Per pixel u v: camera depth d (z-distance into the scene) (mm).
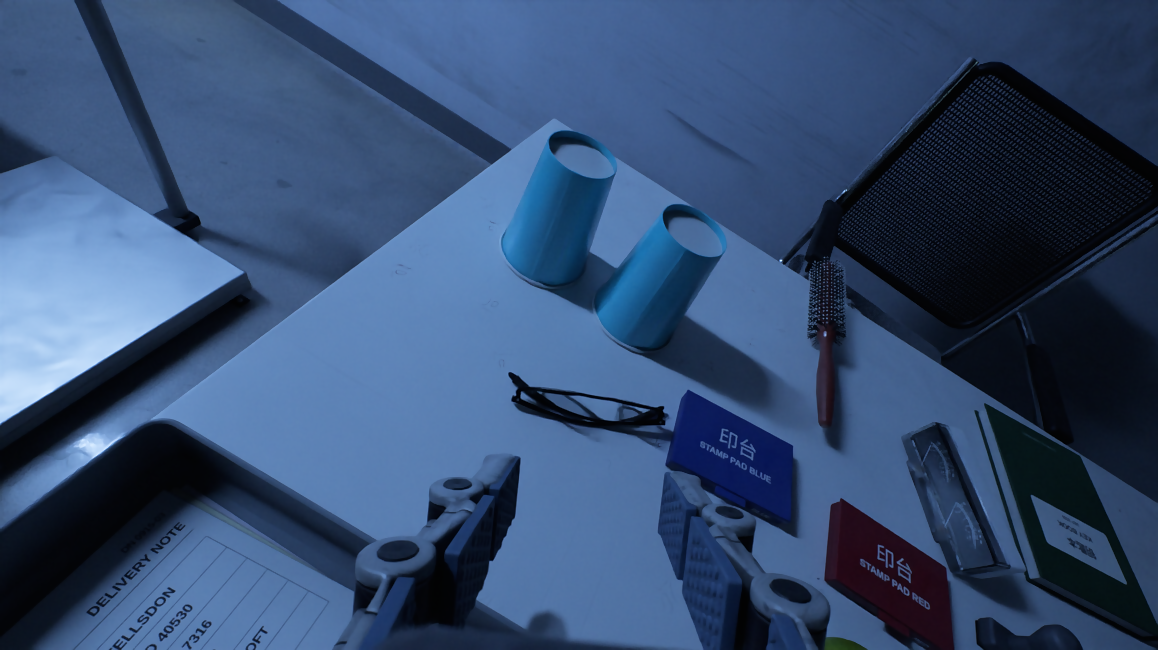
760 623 95
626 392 394
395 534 272
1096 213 924
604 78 1351
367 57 1614
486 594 272
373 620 77
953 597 402
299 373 302
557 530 308
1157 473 1492
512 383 357
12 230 906
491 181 481
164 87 1339
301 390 297
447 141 1681
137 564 219
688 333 464
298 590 236
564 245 393
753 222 1464
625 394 392
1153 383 1316
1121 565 488
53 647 196
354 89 1649
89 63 1289
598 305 428
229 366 289
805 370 501
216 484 249
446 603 102
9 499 756
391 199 1425
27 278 870
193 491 244
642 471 357
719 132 1325
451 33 1440
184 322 958
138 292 929
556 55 1361
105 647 201
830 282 553
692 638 302
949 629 364
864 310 1130
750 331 503
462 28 1416
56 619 201
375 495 279
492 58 1442
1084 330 1295
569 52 1341
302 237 1233
